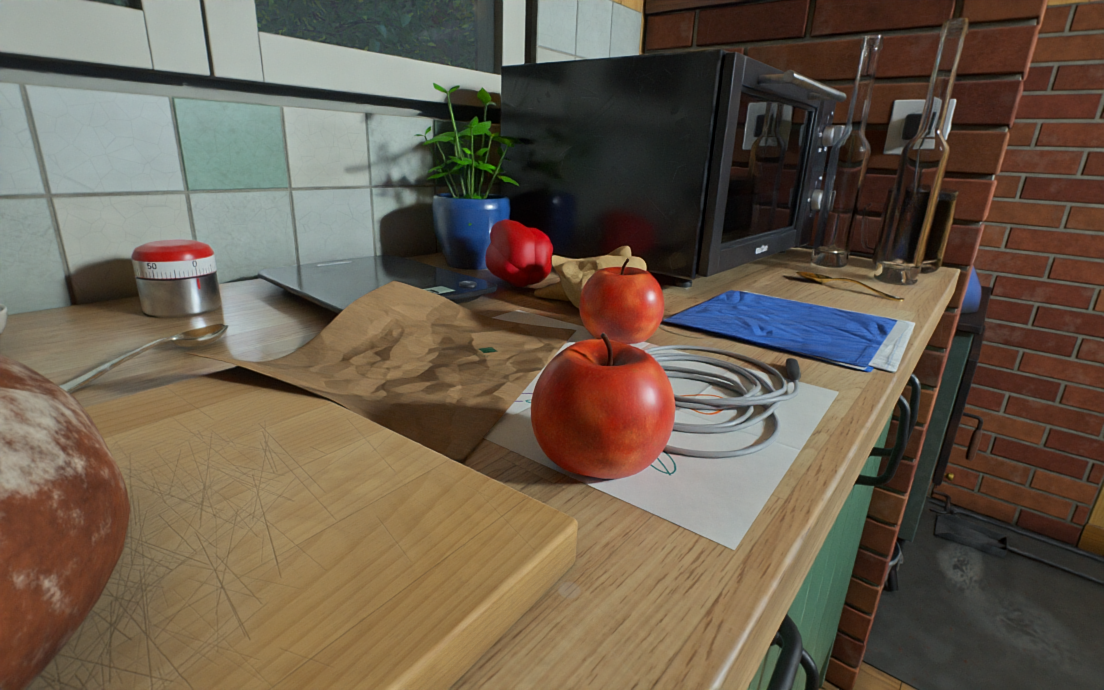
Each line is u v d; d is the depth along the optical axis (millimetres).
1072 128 1458
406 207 779
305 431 268
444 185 824
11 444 126
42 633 123
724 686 176
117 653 150
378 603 170
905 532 1375
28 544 120
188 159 562
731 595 205
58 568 127
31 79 497
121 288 543
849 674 1154
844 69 922
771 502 262
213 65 568
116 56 506
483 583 179
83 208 507
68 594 130
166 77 573
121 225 531
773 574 216
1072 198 1487
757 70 613
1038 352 1606
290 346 433
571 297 553
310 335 459
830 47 927
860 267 856
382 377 379
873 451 763
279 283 552
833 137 869
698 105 592
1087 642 1313
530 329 493
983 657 1262
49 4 466
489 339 463
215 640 155
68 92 481
